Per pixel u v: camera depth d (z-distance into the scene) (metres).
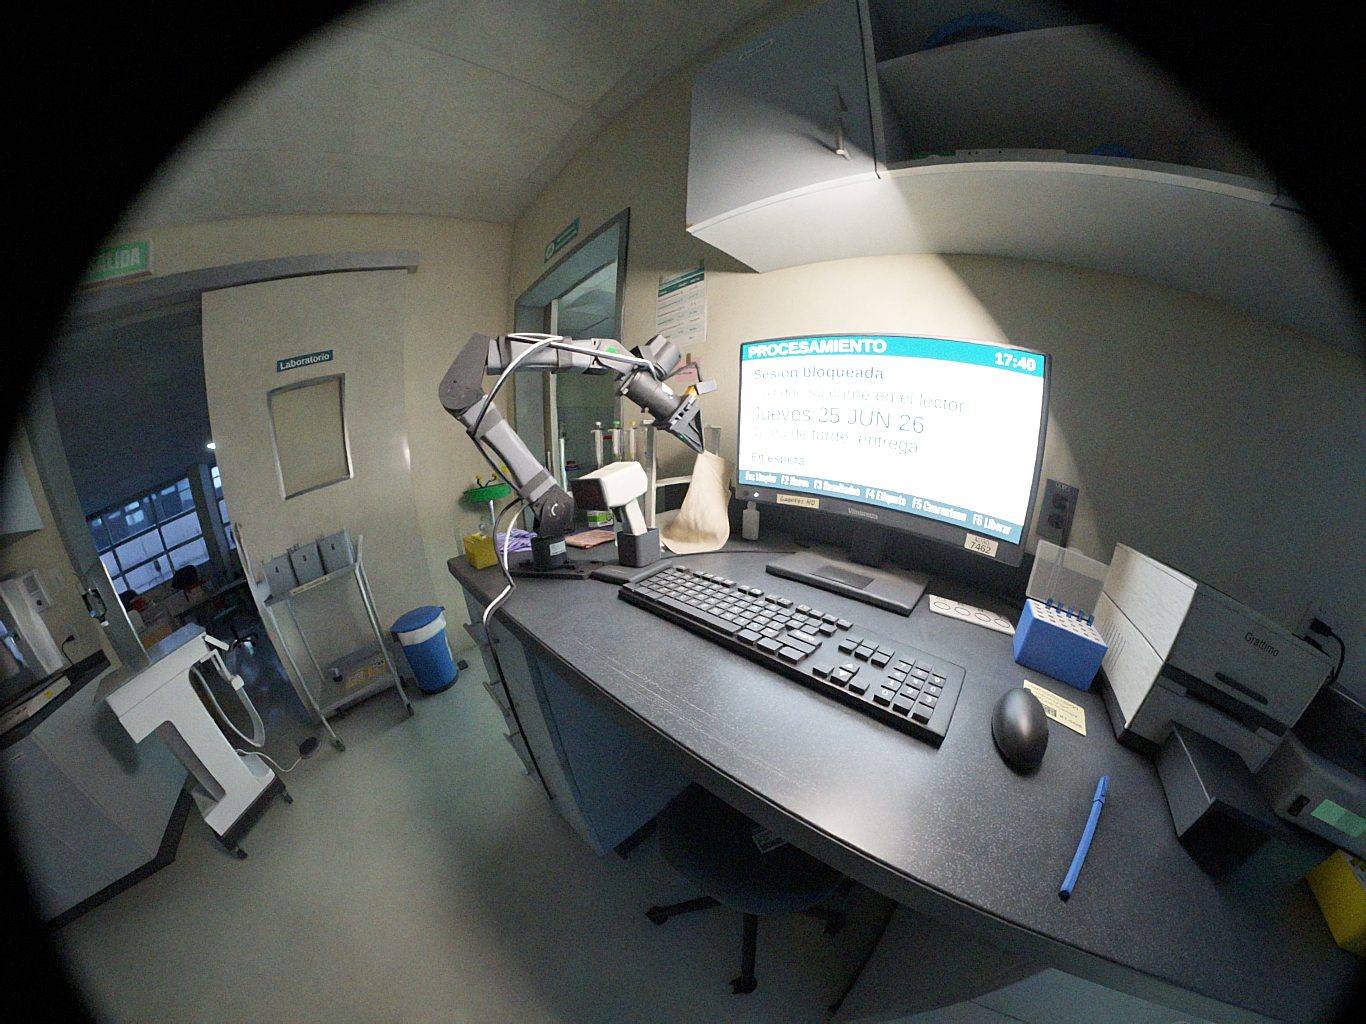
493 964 0.620
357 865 0.731
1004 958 0.186
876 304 0.510
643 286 0.822
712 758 0.257
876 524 0.541
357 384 0.926
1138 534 0.356
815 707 0.308
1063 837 0.161
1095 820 0.156
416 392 1.236
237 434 0.524
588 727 0.717
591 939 0.752
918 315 0.471
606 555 0.697
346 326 0.719
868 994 0.443
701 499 0.688
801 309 0.613
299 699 1.402
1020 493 0.366
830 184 0.252
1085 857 0.141
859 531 0.610
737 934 0.796
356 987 0.390
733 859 0.542
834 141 0.190
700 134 0.261
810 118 0.172
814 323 0.615
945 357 0.349
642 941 0.766
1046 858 0.152
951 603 0.516
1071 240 0.161
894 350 0.390
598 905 0.850
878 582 0.547
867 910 0.830
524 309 1.308
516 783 1.219
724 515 0.739
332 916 0.534
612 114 0.399
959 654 0.389
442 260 0.899
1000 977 0.172
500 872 0.887
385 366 0.994
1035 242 0.210
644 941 0.767
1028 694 0.255
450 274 0.985
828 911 0.762
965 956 0.256
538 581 0.573
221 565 2.337
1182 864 0.095
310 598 1.115
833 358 0.456
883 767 0.245
